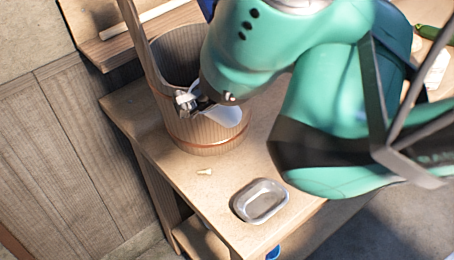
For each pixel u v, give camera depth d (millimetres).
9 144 976
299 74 336
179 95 499
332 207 1474
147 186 1408
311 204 798
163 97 775
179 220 1462
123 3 632
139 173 1342
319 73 319
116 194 1326
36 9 846
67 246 1313
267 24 287
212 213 797
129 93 1066
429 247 1552
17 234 1149
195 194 831
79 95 1026
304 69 333
